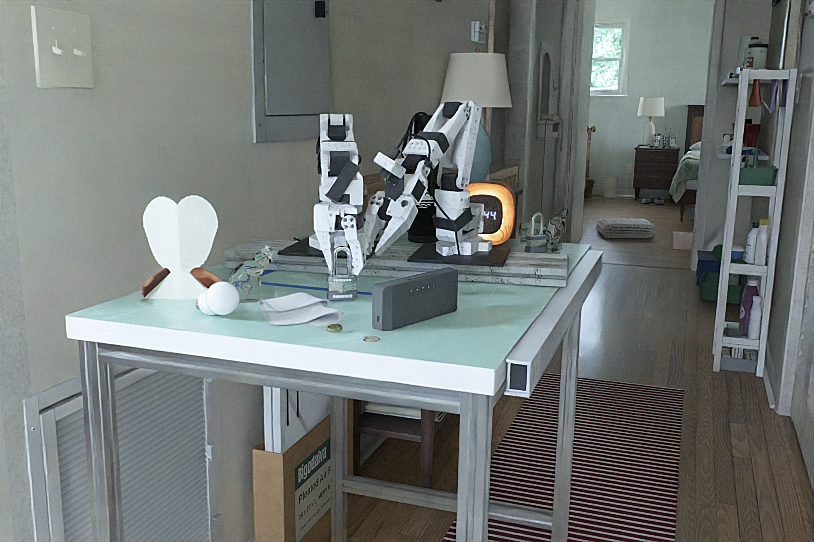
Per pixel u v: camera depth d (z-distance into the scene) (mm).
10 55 1174
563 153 5779
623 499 2362
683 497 2393
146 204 1496
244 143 1802
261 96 1839
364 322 1099
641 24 9649
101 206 1382
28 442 1265
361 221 1191
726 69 5332
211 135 1677
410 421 2441
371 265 1384
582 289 1388
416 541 2133
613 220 7146
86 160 1339
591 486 2439
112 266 1422
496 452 2665
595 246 6545
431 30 2959
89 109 1336
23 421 1257
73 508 1374
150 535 1596
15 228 1210
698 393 3256
